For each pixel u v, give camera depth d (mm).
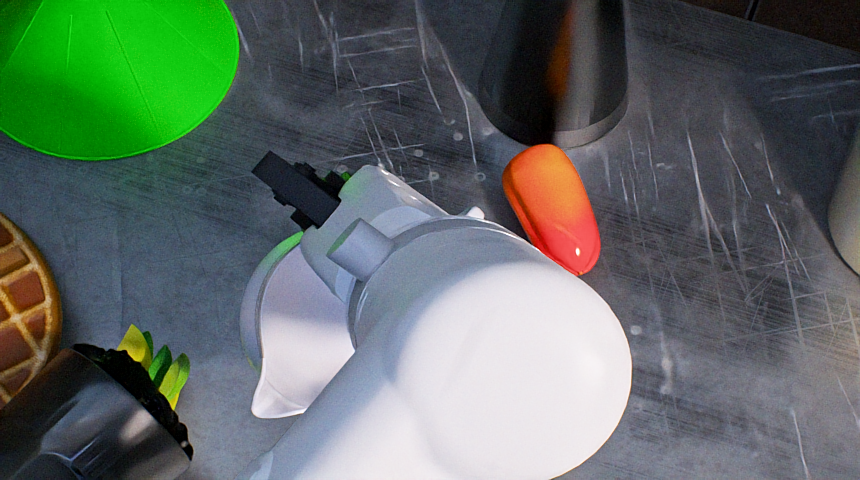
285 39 1143
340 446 602
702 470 1017
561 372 600
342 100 1123
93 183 1094
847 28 2194
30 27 1074
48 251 1073
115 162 1101
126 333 989
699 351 1050
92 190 1092
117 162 1101
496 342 596
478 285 599
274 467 617
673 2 1160
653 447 1023
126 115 1090
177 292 1062
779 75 1136
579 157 1107
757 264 1076
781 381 1042
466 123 1117
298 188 799
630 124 1118
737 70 1138
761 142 1114
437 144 1110
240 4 1154
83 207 1087
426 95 1125
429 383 597
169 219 1084
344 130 1113
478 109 1121
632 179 1101
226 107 1120
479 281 600
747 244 1082
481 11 1154
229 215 1086
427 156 1106
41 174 1097
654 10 1157
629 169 1104
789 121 1121
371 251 699
